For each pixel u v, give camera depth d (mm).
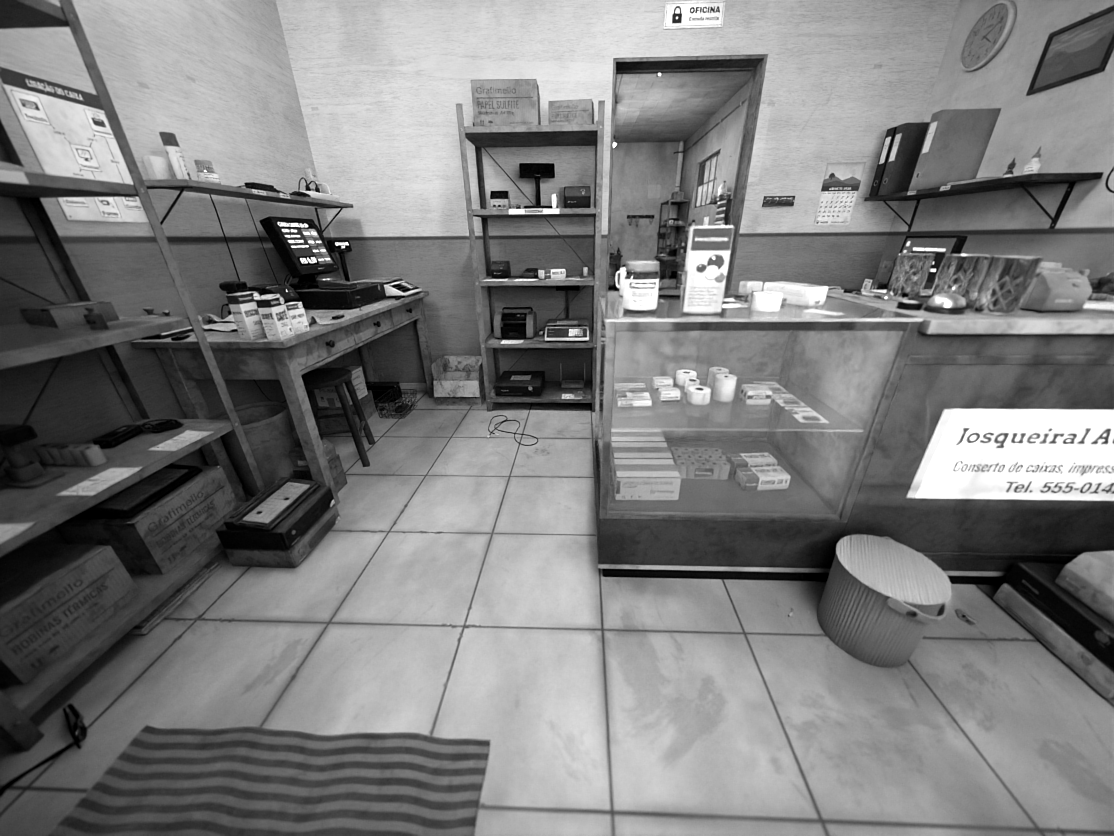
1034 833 834
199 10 1832
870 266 2772
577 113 2242
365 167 2623
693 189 7413
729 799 889
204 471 1567
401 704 1077
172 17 1712
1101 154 1587
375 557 1576
